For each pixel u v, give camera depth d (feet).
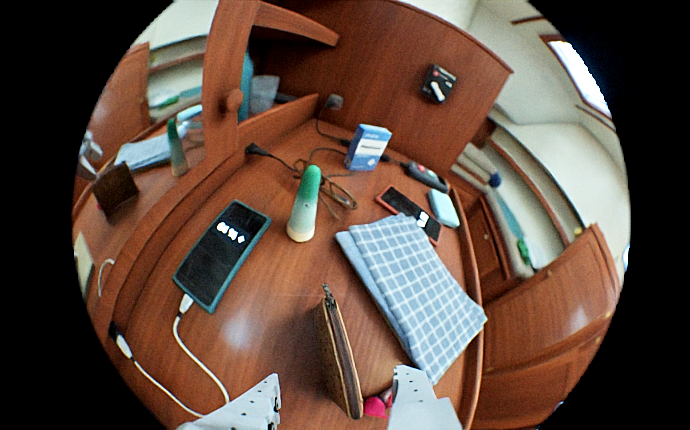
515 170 4.835
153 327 0.260
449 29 0.715
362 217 0.991
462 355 0.608
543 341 1.350
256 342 0.450
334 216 0.884
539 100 2.042
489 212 4.452
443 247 1.068
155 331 0.257
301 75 1.372
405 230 0.960
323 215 0.908
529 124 3.197
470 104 1.183
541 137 2.868
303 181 0.562
